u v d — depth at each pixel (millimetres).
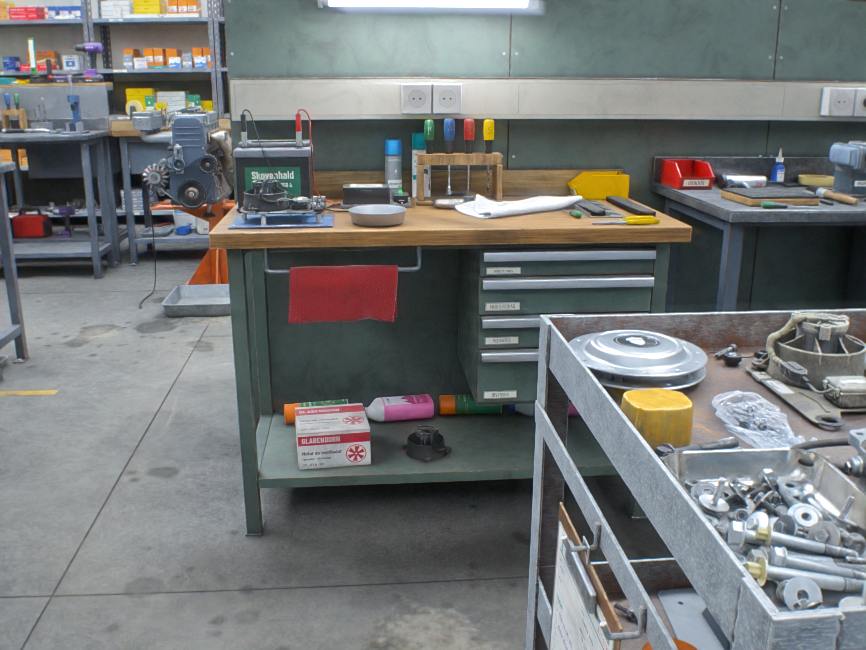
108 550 2222
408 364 2771
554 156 2613
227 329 4182
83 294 4857
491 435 2532
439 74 2513
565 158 2617
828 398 921
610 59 2541
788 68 2592
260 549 2235
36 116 5317
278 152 2250
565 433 1143
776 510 673
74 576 2102
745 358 1081
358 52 2475
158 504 2467
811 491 719
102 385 3421
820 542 623
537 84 2447
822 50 2585
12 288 3619
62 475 2642
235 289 2102
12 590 2038
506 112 2463
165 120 4216
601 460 2365
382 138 2553
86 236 5690
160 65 6922
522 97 2455
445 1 2303
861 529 649
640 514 2388
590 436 2523
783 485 721
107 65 7119
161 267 5541
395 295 2087
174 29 7121
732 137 2642
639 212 2230
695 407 921
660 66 2559
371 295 2084
